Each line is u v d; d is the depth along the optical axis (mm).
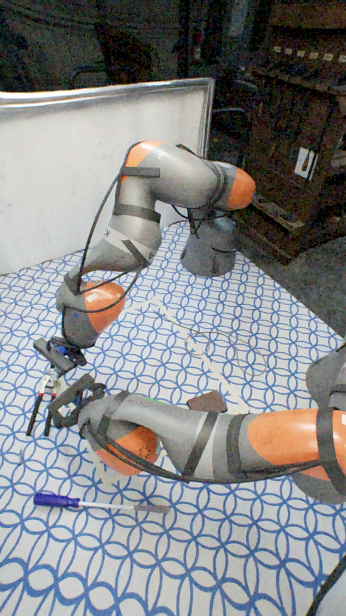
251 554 691
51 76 4197
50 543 692
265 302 1231
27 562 676
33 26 3936
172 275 1317
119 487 783
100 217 1331
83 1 4029
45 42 4019
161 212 1474
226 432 536
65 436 865
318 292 2356
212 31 4749
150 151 691
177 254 1410
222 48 5077
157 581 657
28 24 3917
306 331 1142
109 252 729
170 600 644
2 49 3932
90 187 1203
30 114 908
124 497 767
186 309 1193
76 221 1293
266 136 2015
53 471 799
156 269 1338
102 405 625
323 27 1558
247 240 2758
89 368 1011
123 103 1026
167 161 677
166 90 1028
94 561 674
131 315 1164
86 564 671
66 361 819
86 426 669
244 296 1249
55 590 653
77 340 818
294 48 1742
